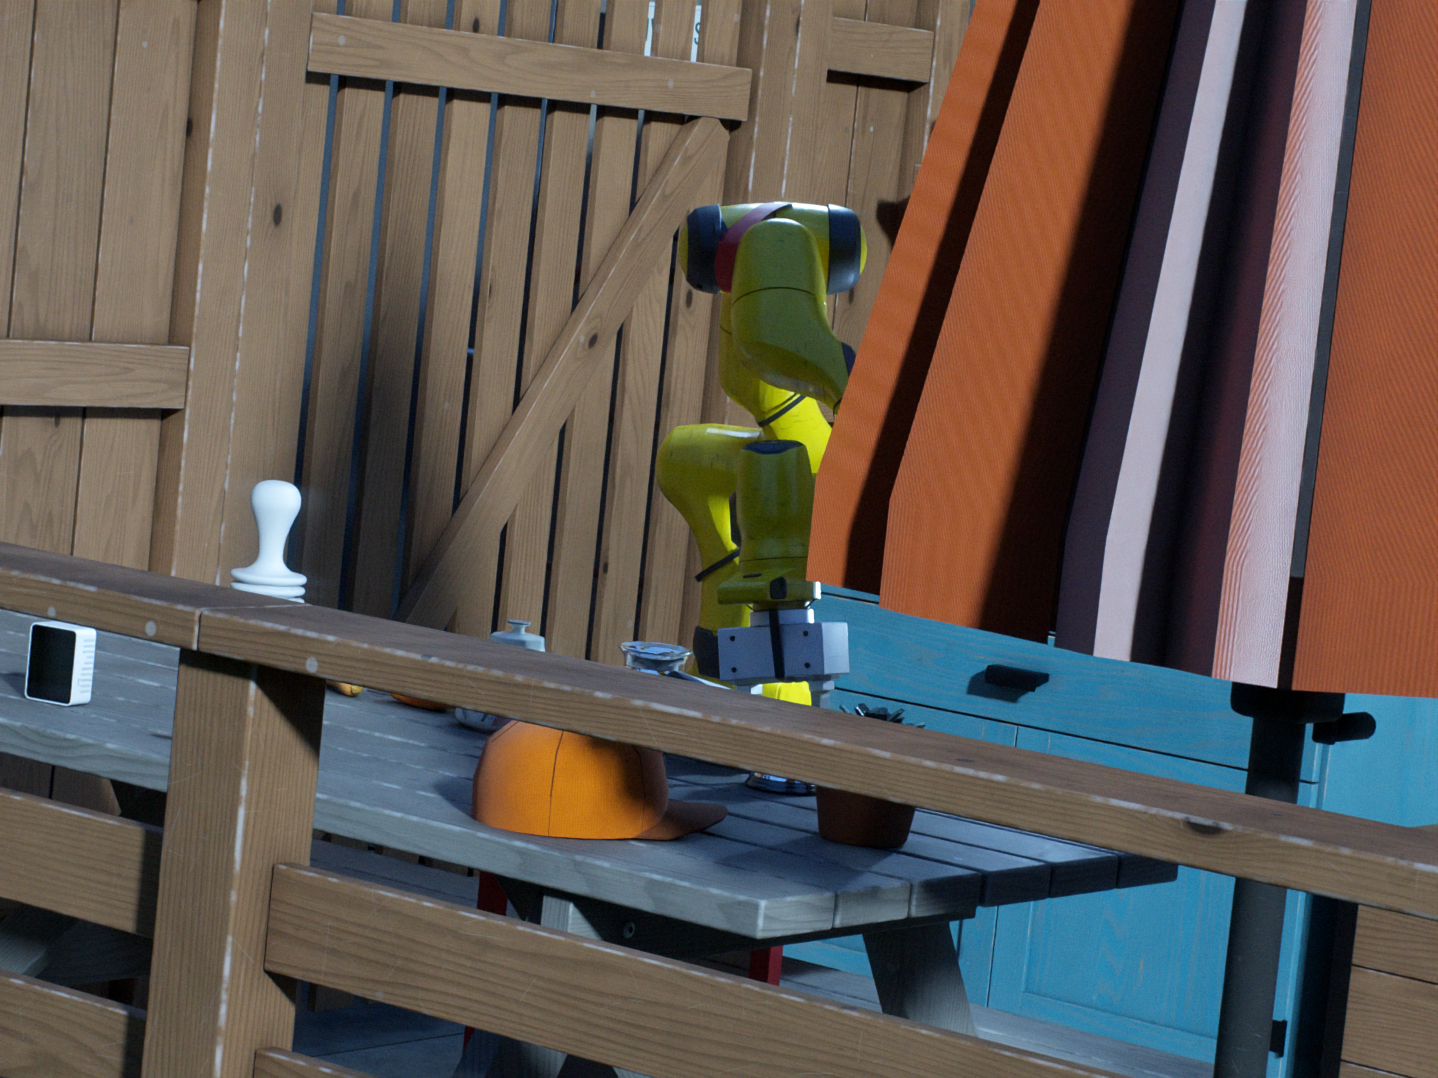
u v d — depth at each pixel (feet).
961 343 11.371
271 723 11.326
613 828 13.505
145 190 19.309
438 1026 22.022
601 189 21.855
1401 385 10.908
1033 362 11.406
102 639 17.153
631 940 13.526
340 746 14.927
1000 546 11.437
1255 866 9.257
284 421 20.231
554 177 21.547
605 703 10.392
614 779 13.500
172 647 17.142
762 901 12.732
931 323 11.641
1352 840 9.234
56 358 18.837
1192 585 10.983
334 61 19.998
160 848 11.663
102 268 19.165
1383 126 10.978
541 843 13.331
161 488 19.614
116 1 19.011
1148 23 11.370
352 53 20.088
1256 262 10.753
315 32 19.871
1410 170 10.942
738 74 22.438
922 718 22.137
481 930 10.940
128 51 19.109
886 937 14.904
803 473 15.006
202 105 19.417
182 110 19.424
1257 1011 11.752
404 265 20.748
